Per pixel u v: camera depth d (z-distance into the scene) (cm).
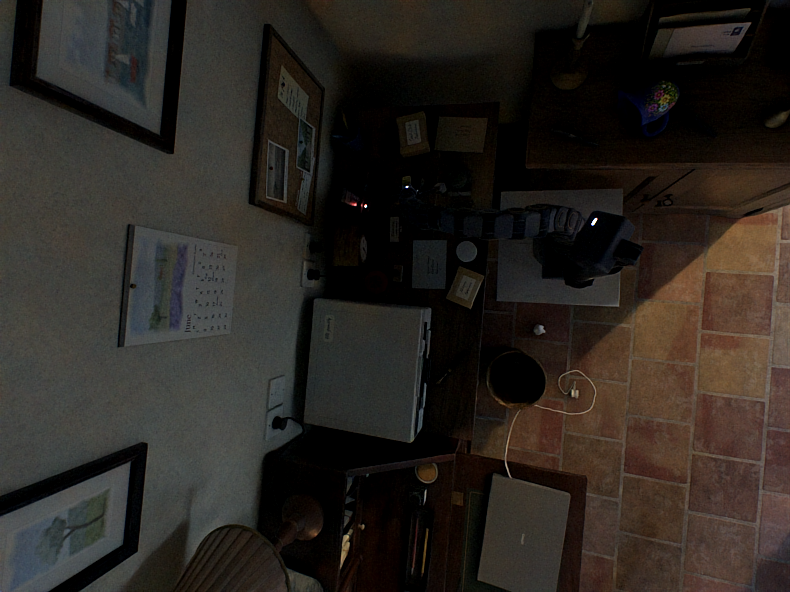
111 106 66.0
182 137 81.0
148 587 81.5
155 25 72.7
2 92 52.3
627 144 117.0
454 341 135.6
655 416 183.7
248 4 97.1
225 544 82.4
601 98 119.3
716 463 176.7
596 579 188.1
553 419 195.5
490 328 205.0
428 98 176.7
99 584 71.0
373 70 157.8
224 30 90.1
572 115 121.3
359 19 128.5
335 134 149.1
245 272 103.9
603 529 187.9
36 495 58.5
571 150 121.1
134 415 75.2
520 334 201.0
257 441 115.2
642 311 186.6
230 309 98.6
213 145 89.5
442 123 139.1
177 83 76.8
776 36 108.0
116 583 74.3
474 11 120.6
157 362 79.4
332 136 135.6
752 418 173.7
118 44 66.3
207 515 97.0
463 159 136.8
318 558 112.5
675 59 111.8
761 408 173.0
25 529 58.5
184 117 81.1
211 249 90.7
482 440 204.2
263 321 113.5
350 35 137.1
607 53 119.2
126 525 74.4
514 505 125.6
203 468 94.4
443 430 135.6
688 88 113.2
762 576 170.9
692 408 180.0
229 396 101.6
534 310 199.5
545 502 123.2
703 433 178.4
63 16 58.1
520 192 143.9
